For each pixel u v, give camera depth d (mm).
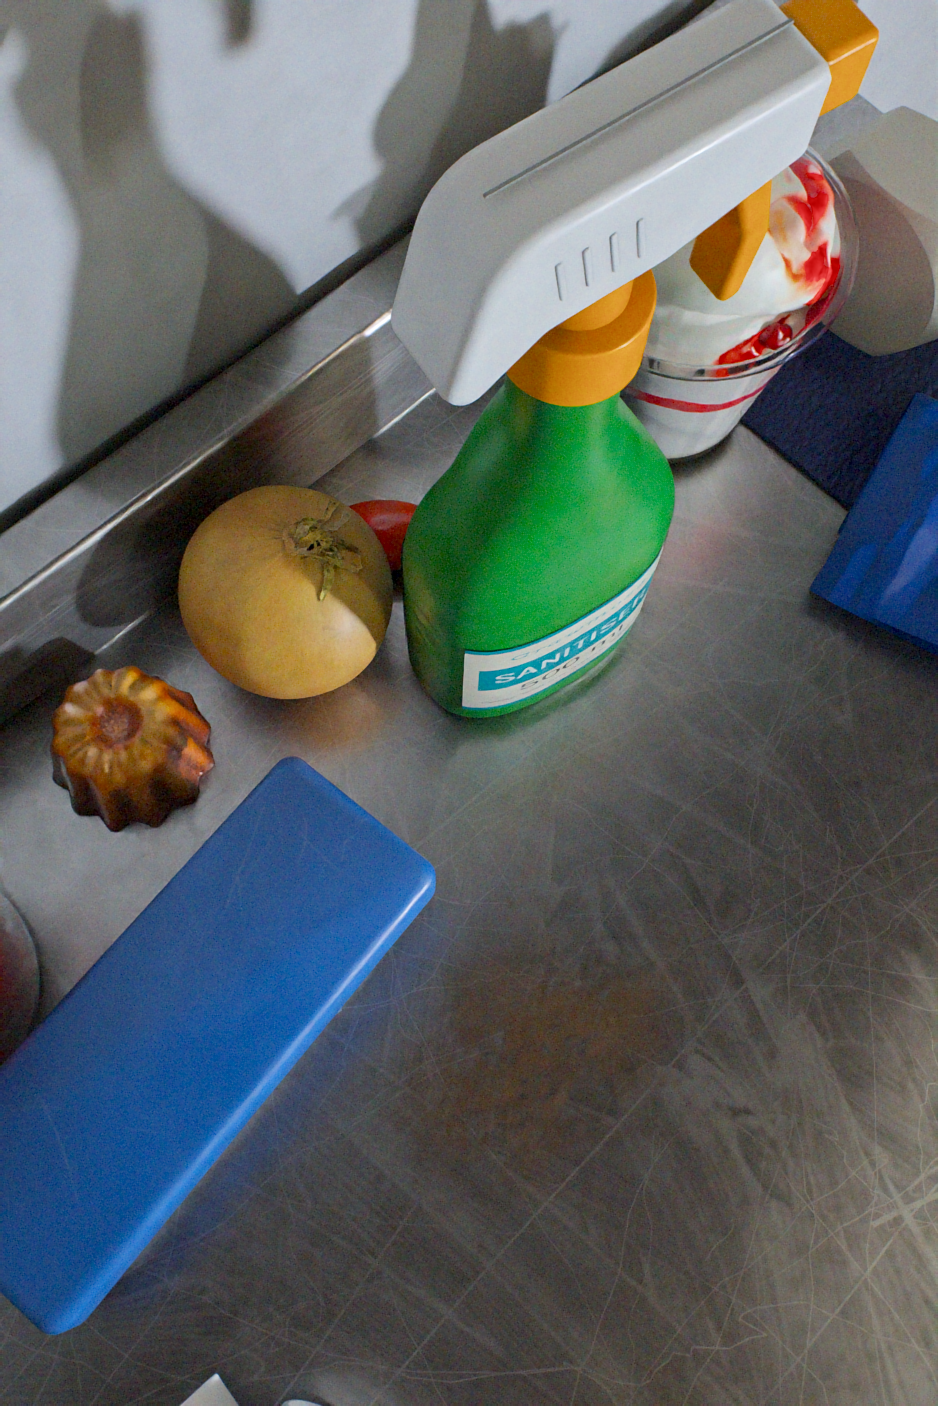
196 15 304
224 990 354
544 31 409
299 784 374
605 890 414
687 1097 394
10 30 272
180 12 300
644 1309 375
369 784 423
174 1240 376
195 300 379
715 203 251
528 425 301
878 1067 399
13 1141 340
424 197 426
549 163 232
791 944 411
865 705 438
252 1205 380
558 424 296
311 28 334
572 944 408
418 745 428
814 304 391
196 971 356
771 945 410
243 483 422
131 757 393
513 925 409
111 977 354
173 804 417
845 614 449
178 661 435
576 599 361
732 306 365
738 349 386
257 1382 365
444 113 401
